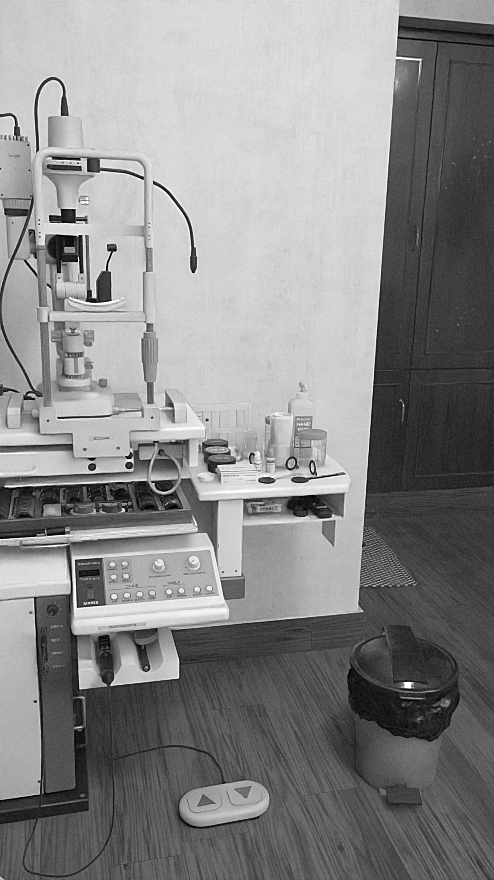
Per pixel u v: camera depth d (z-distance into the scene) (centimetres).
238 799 181.1
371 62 210.0
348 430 236.9
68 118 158.6
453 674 185.3
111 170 155.1
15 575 167.0
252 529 238.0
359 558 249.6
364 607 282.9
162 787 189.8
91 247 205.5
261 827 178.1
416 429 363.7
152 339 163.6
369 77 210.9
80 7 190.4
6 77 190.5
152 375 166.0
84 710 183.1
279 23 202.0
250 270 217.0
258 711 220.5
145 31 195.1
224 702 224.2
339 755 203.0
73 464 168.2
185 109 202.0
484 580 307.7
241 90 204.1
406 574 309.1
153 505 177.9
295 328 224.5
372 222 221.6
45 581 168.0
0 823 176.7
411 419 361.7
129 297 211.2
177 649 241.0
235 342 221.4
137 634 180.4
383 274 339.9
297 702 225.1
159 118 201.1
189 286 214.2
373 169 217.7
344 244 221.4
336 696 228.5
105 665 166.6
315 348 227.5
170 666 169.7
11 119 193.2
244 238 214.3
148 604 166.5
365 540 342.7
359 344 230.4
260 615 246.5
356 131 213.9
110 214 204.4
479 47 323.9
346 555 248.2
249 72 203.4
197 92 201.7
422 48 318.6
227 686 232.0
